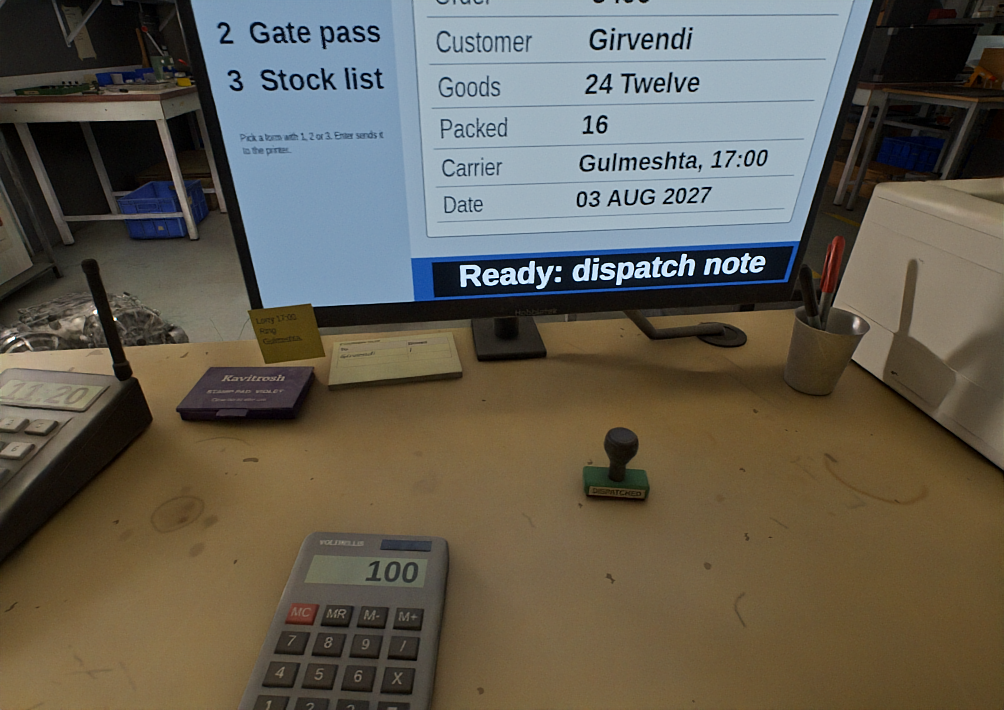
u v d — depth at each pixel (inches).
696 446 18.60
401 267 16.31
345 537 14.36
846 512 15.98
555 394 21.38
